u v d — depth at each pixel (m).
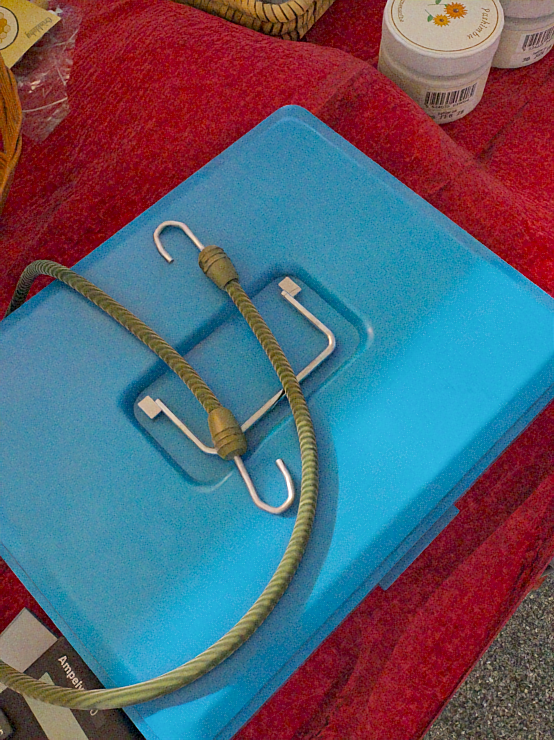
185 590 0.329
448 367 0.369
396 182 0.423
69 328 0.384
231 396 0.375
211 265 0.382
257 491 0.346
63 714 0.364
